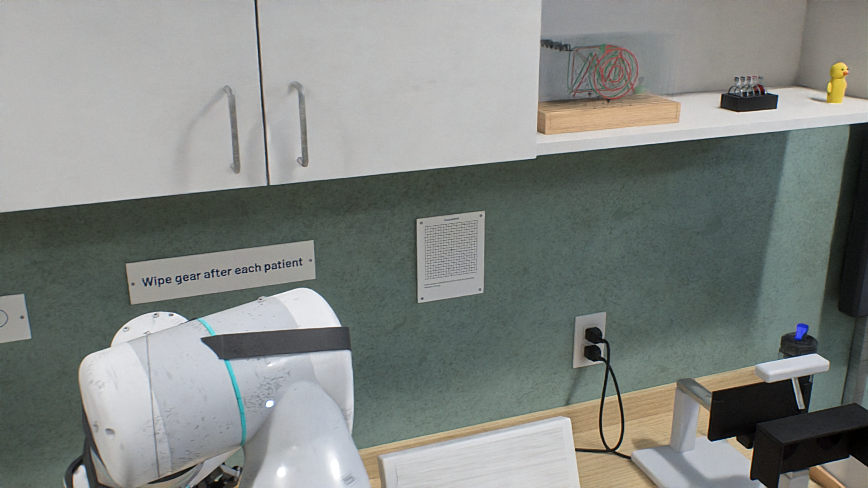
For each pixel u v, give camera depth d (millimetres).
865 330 2004
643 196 1697
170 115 1035
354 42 1089
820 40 1658
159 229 1375
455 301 1615
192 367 598
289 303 656
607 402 1802
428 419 1676
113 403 571
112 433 575
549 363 1740
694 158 1713
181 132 1046
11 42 951
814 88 1681
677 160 1700
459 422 1705
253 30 1040
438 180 1525
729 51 1648
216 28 1024
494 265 1622
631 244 1722
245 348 614
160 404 582
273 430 626
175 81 1025
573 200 1641
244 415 613
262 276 1457
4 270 1309
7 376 1360
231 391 605
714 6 1604
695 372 1894
